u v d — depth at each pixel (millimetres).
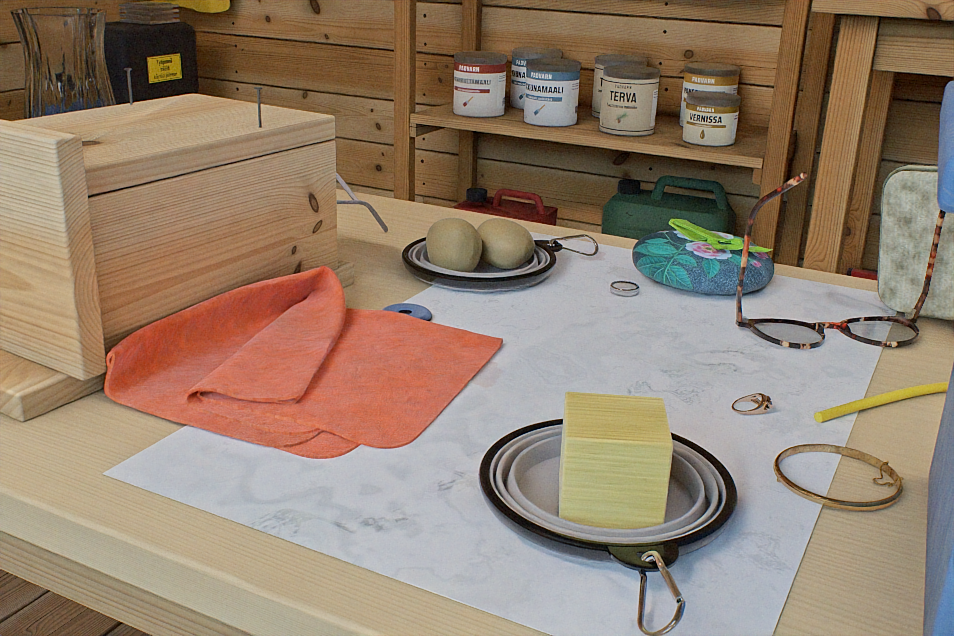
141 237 618
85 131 666
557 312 764
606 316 759
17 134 552
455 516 498
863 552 481
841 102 1610
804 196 2136
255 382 608
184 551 465
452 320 742
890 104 1966
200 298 672
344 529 485
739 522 501
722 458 561
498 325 736
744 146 1951
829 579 460
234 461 542
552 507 504
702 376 663
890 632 426
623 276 847
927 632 405
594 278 840
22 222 574
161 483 519
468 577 452
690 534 462
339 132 2680
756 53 2120
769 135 1835
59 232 557
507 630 420
